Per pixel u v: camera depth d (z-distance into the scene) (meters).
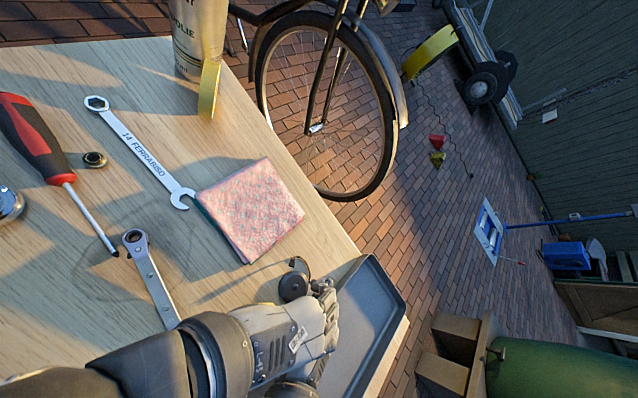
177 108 0.323
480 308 1.830
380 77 0.541
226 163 0.344
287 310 0.169
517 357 0.979
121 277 0.246
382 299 0.454
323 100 1.380
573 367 0.836
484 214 2.372
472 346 1.233
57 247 0.225
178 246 0.283
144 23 0.897
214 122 0.349
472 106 2.865
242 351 0.121
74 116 0.257
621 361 0.808
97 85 0.277
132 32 0.861
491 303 1.959
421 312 1.404
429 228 1.705
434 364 1.210
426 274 1.530
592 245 3.611
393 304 0.467
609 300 2.774
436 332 1.399
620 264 3.460
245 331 0.136
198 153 0.324
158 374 0.097
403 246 1.467
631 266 3.465
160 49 0.331
